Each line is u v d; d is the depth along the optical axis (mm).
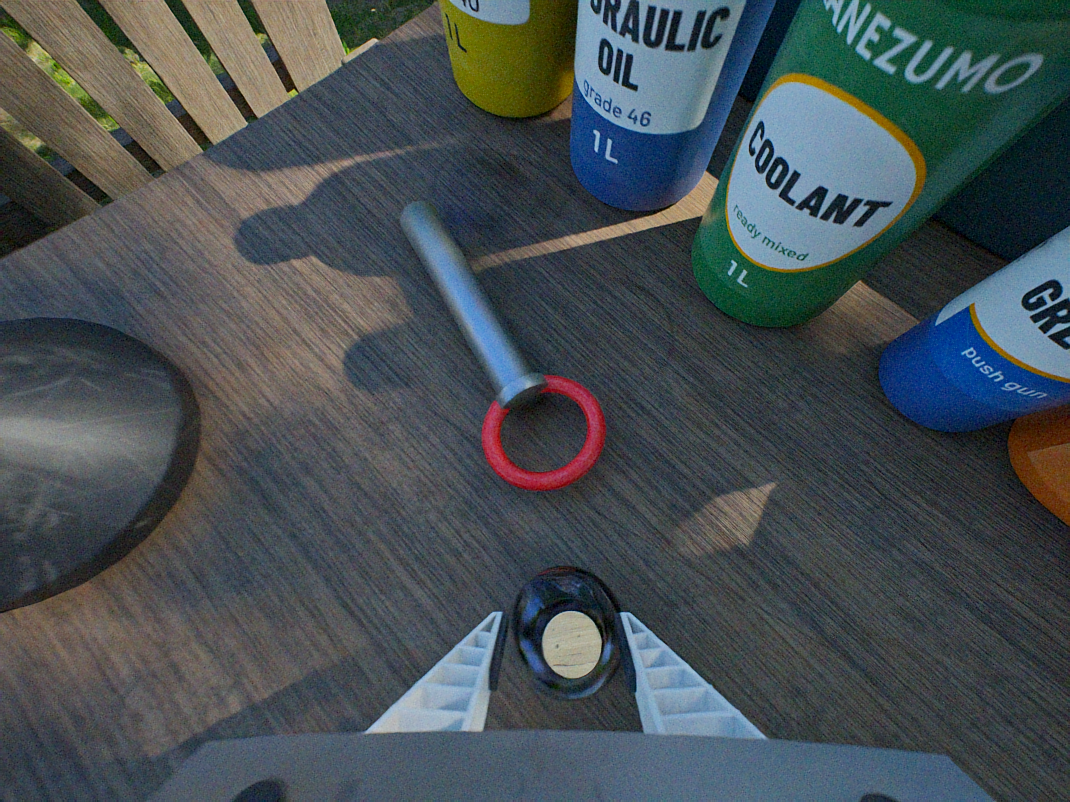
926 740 215
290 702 219
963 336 210
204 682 222
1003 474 249
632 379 265
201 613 230
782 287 236
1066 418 227
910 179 174
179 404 246
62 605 232
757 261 230
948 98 150
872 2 146
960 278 283
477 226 296
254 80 1164
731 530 240
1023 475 242
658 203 290
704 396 262
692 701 118
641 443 254
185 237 293
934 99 151
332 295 282
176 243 292
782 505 244
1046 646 226
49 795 212
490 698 218
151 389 241
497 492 246
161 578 235
